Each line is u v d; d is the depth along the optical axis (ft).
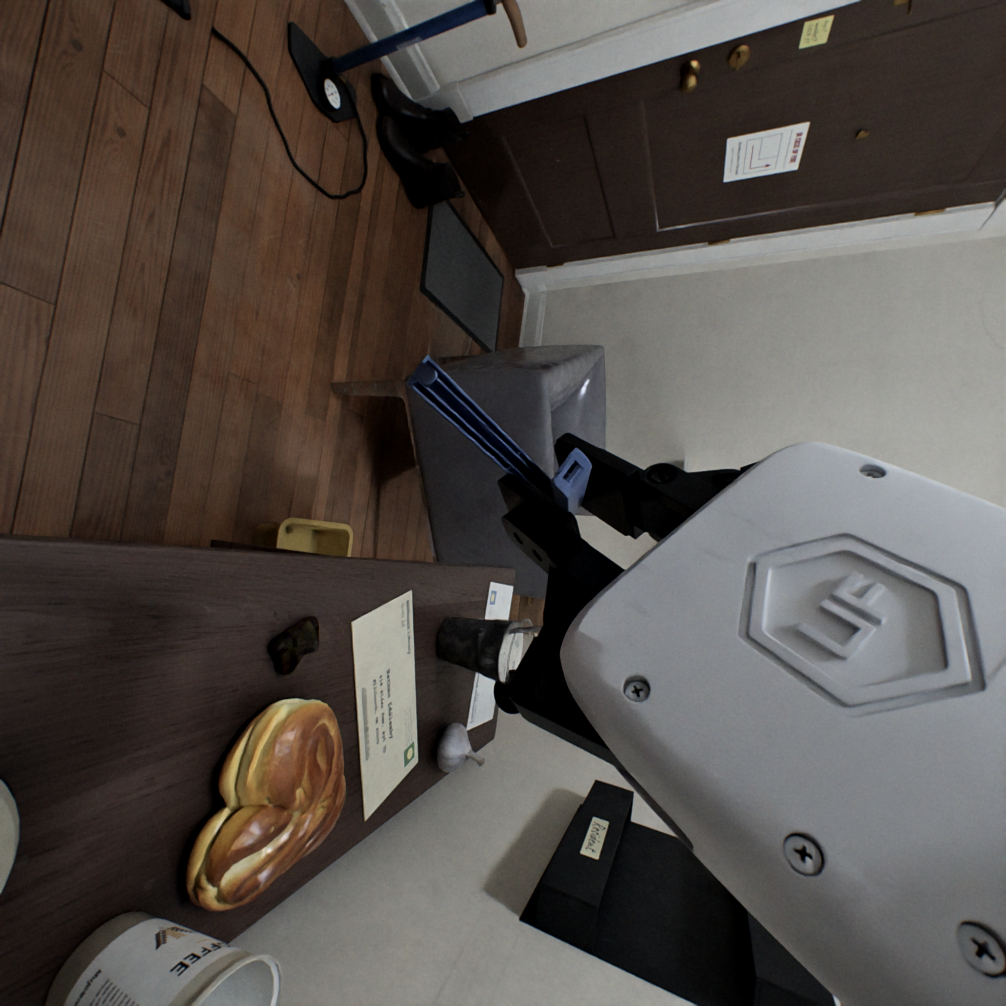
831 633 0.296
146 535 3.309
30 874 0.837
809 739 0.260
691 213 6.727
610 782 2.769
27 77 2.557
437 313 6.390
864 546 0.330
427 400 0.449
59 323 2.773
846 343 6.954
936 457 6.383
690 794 0.267
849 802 0.238
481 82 5.118
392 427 5.722
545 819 2.285
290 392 4.312
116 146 2.948
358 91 4.735
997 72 4.497
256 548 3.519
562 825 2.252
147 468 3.276
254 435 4.015
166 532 3.430
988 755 0.232
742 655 0.300
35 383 2.700
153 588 0.983
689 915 1.752
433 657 2.070
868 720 0.256
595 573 0.437
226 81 3.532
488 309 7.703
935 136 5.182
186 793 1.089
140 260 3.124
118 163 2.965
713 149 5.685
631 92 5.099
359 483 5.273
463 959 1.446
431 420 4.341
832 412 6.928
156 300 3.232
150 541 3.336
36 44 2.578
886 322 6.783
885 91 4.792
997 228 6.250
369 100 4.885
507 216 7.216
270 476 4.204
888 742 0.248
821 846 0.231
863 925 0.212
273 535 3.945
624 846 2.136
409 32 3.877
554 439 5.755
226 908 1.117
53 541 0.827
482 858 1.934
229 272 3.686
